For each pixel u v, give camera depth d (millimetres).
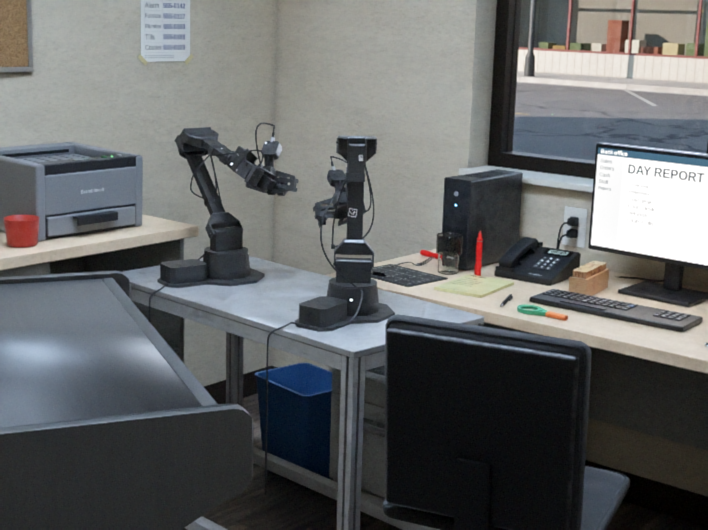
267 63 4288
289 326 2746
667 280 3259
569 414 2193
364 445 3394
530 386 2212
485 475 2293
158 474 1056
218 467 1078
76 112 3654
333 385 3440
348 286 2818
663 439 3511
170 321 3521
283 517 3441
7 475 1002
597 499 2530
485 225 3506
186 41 3959
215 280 3148
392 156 4028
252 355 4486
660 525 3465
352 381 2573
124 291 1608
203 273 3137
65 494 1026
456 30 3778
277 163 4395
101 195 3254
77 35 3609
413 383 2322
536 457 2248
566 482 2235
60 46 3567
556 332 2879
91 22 3643
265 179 3083
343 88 4127
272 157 3128
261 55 4257
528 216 3704
